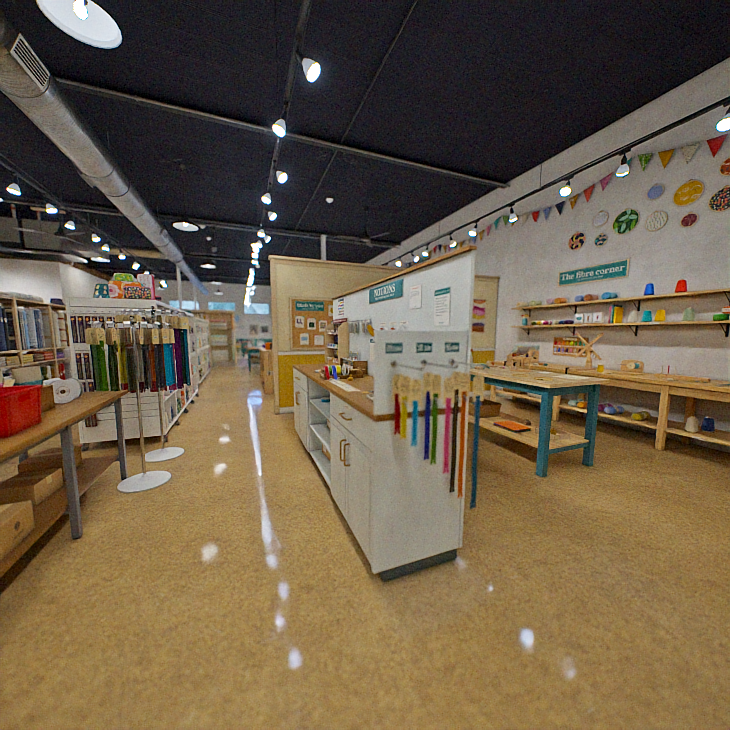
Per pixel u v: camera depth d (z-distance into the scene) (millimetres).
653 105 3857
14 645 1267
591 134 4520
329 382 2408
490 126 4355
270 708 1058
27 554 1786
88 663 1199
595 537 1955
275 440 3696
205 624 1362
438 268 1800
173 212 7518
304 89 3706
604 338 4481
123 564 1712
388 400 1461
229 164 5364
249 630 1335
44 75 2591
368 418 1537
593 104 3930
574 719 1031
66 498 1975
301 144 4787
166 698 1086
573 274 4846
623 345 4261
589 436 2984
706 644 1282
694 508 2285
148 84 3641
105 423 3354
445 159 5184
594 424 2966
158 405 3519
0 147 4896
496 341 6381
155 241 6857
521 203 5694
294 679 1147
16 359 4405
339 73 3476
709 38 3048
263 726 1010
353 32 3002
